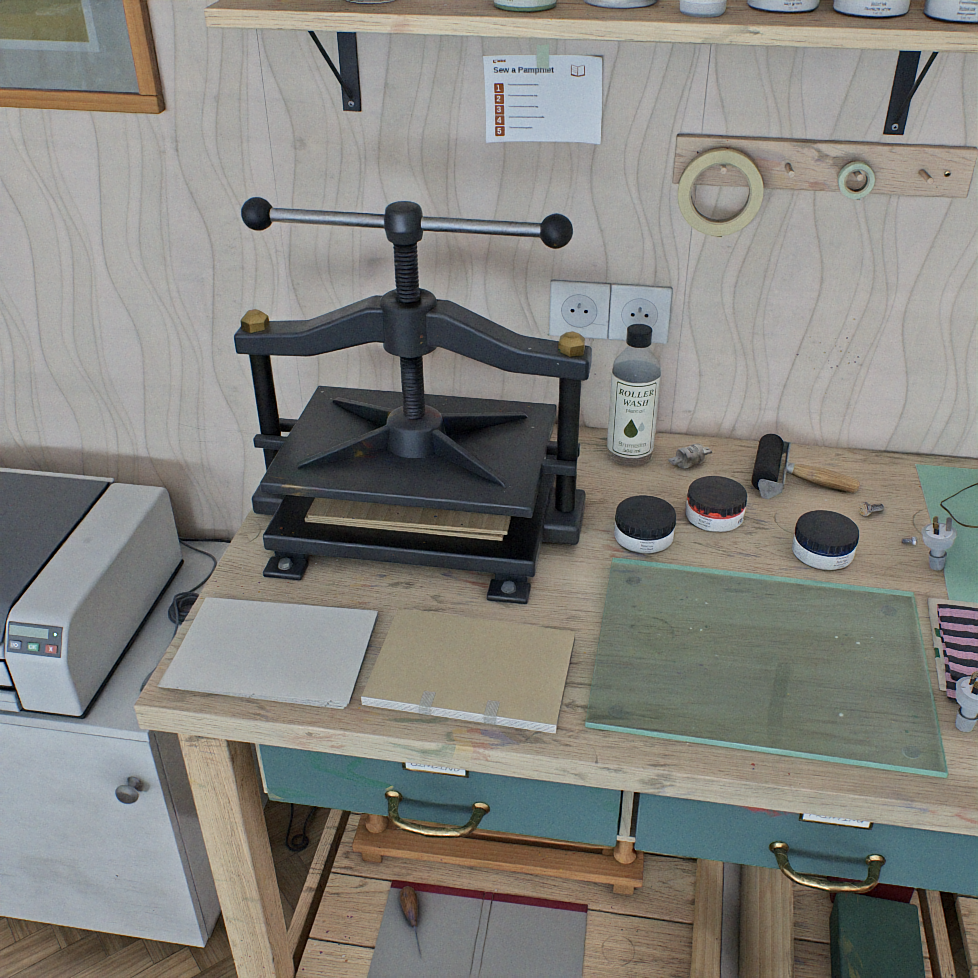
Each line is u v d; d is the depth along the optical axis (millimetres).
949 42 1074
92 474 1845
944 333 1454
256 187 1499
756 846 1168
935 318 1444
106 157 1510
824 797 1065
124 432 1782
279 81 1410
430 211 1477
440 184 1453
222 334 1643
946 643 1215
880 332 1468
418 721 1140
